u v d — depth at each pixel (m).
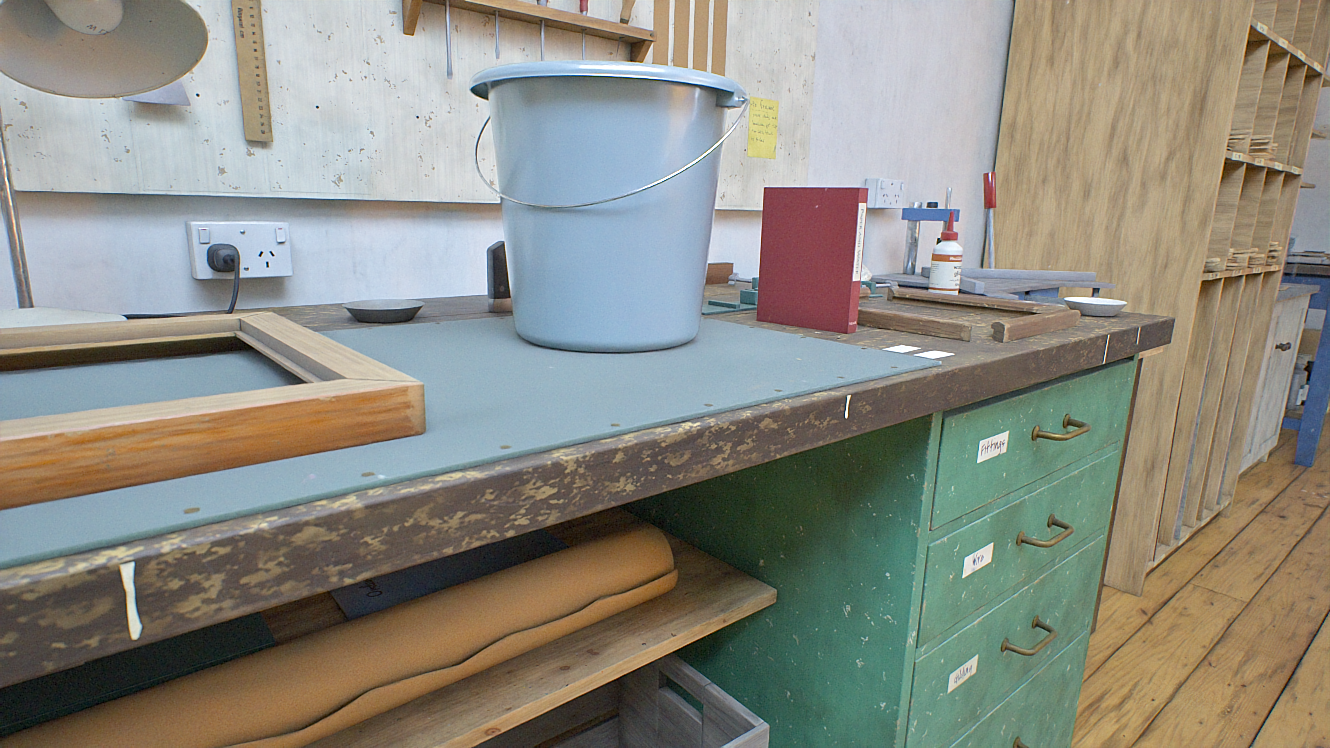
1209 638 1.927
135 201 0.940
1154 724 1.594
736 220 1.636
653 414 0.540
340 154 1.052
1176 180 1.932
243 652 0.782
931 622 0.905
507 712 0.766
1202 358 2.134
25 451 0.349
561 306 0.740
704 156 0.692
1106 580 2.189
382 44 1.060
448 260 1.223
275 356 0.592
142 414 0.386
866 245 1.965
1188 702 1.670
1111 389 1.162
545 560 0.903
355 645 0.733
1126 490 2.117
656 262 0.733
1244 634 1.952
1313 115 2.392
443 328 0.881
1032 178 2.202
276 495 0.375
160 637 0.331
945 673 0.960
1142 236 2.006
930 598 0.891
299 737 0.681
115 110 0.882
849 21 1.754
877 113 1.890
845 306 0.940
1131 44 1.969
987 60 2.180
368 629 0.752
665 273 0.742
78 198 0.903
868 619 0.917
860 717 0.947
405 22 1.064
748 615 1.081
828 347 0.826
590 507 0.479
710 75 0.690
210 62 0.933
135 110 0.894
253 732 0.662
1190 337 1.964
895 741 0.910
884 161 1.948
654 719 1.133
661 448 0.510
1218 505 2.597
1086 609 1.291
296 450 0.429
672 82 0.685
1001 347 0.879
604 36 1.279
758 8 1.511
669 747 1.110
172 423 0.386
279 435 0.421
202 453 0.397
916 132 2.017
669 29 1.378
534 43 1.210
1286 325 3.020
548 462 0.451
